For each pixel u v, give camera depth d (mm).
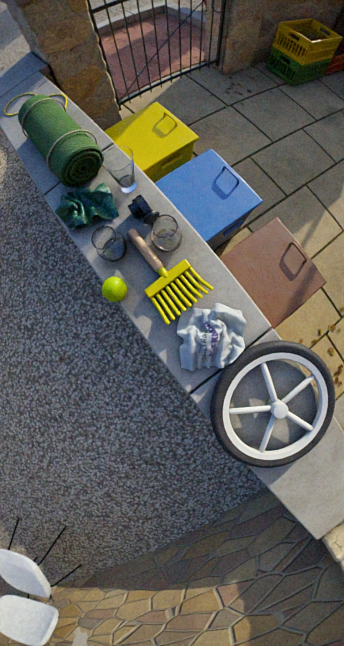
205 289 720
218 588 841
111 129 1067
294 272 1032
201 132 1522
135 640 655
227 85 1546
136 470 1424
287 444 700
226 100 1538
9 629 630
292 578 692
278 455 652
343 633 337
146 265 724
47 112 601
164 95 1541
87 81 1021
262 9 950
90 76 999
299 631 434
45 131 598
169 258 725
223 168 1036
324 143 1520
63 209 695
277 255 1035
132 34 1584
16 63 779
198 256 724
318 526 684
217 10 993
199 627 644
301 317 1467
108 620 845
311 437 653
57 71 848
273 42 1265
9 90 771
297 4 953
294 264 1033
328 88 1554
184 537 1388
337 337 1461
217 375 711
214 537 1240
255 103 1536
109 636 713
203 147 1517
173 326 717
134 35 1583
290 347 659
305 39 1061
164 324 717
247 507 1337
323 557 702
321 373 659
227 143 1517
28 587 938
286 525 1012
